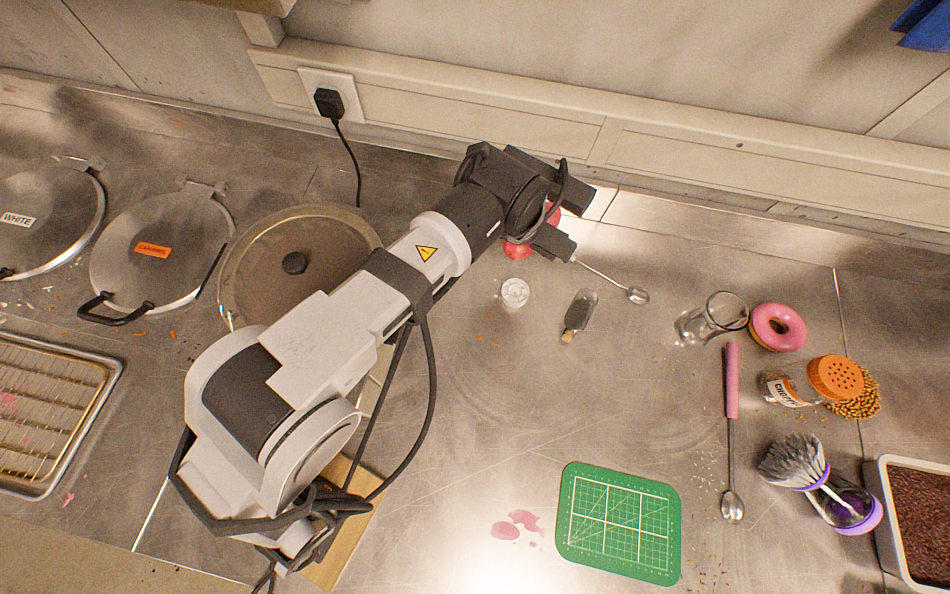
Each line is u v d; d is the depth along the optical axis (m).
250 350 0.238
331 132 0.718
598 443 0.606
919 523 0.552
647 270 0.727
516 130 0.569
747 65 0.459
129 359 0.648
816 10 0.396
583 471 0.588
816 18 0.402
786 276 0.726
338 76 0.543
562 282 0.714
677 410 0.628
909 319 0.695
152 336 0.641
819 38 0.418
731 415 0.612
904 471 0.577
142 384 0.632
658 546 0.551
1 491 0.556
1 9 0.642
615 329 0.680
